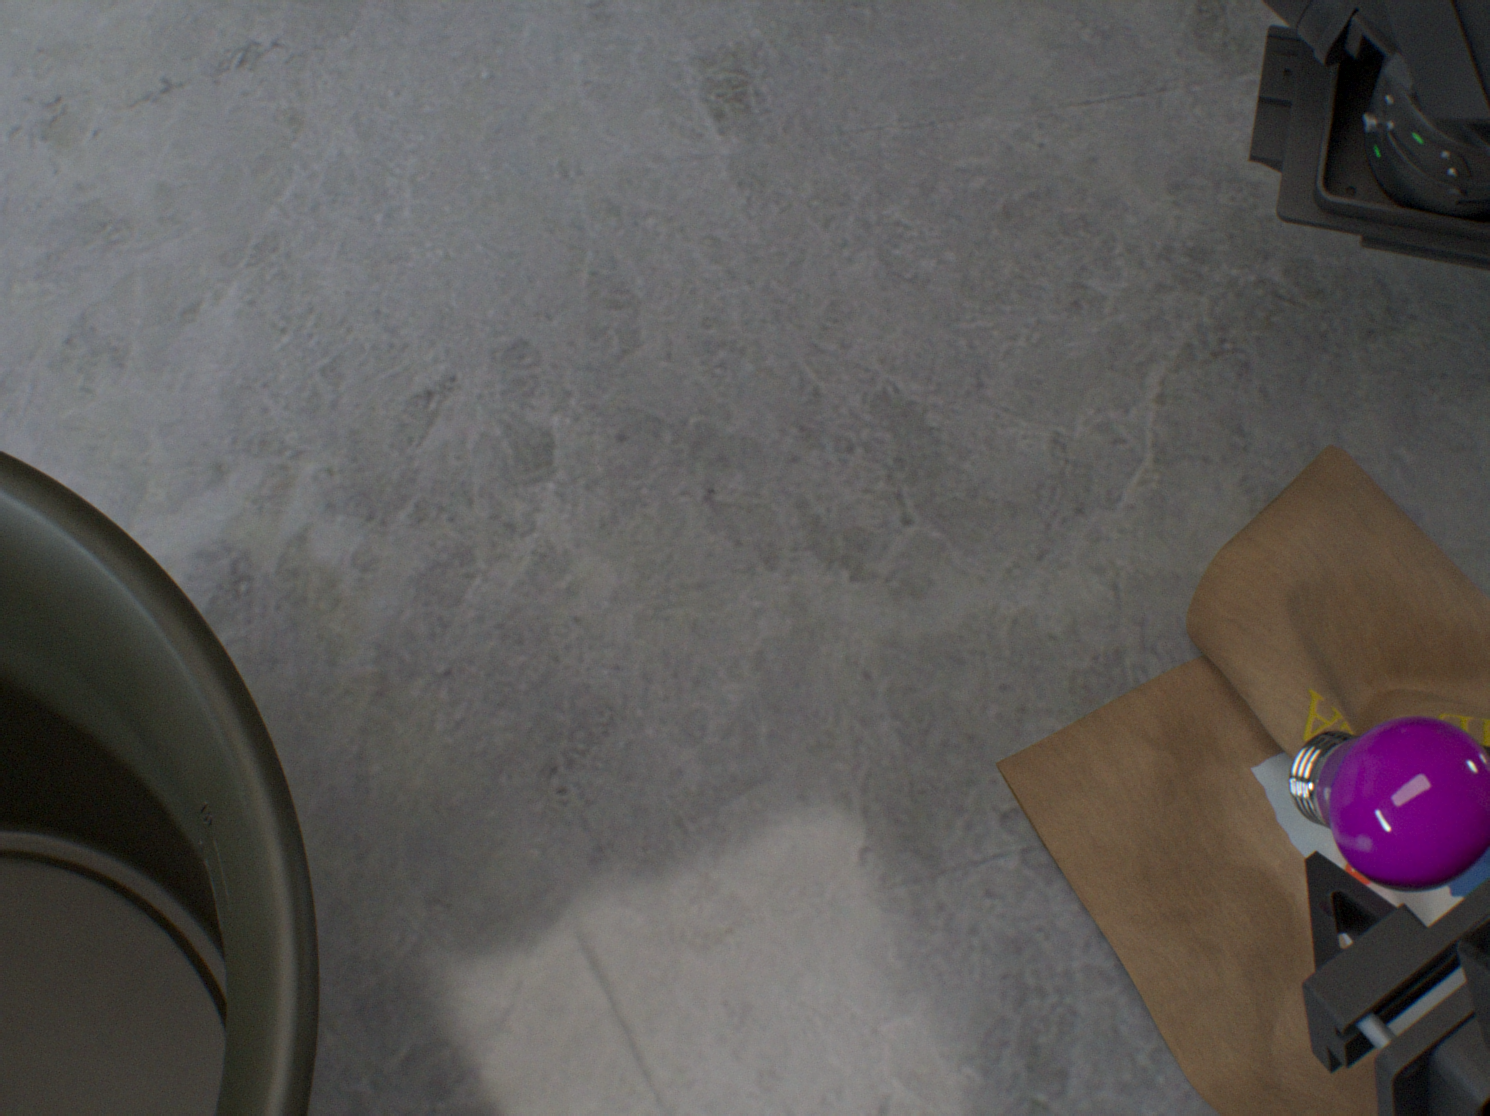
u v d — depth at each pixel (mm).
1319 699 713
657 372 811
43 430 802
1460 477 795
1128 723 748
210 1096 696
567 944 724
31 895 723
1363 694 745
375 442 800
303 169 848
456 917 728
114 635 529
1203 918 717
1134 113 860
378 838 739
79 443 800
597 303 823
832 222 838
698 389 809
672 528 786
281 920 488
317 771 748
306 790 746
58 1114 692
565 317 821
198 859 619
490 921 727
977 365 813
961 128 856
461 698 760
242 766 503
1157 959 708
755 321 820
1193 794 741
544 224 838
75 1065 699
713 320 820
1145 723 746
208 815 512
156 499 790
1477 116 524
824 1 882
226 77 867
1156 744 743
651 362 813
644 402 806
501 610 773
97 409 805
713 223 838
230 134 856
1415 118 564
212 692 510
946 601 775
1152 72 869
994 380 811
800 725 756
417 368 812
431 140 854
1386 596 750
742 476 794
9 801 717
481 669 764
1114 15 881
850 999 717
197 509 789
